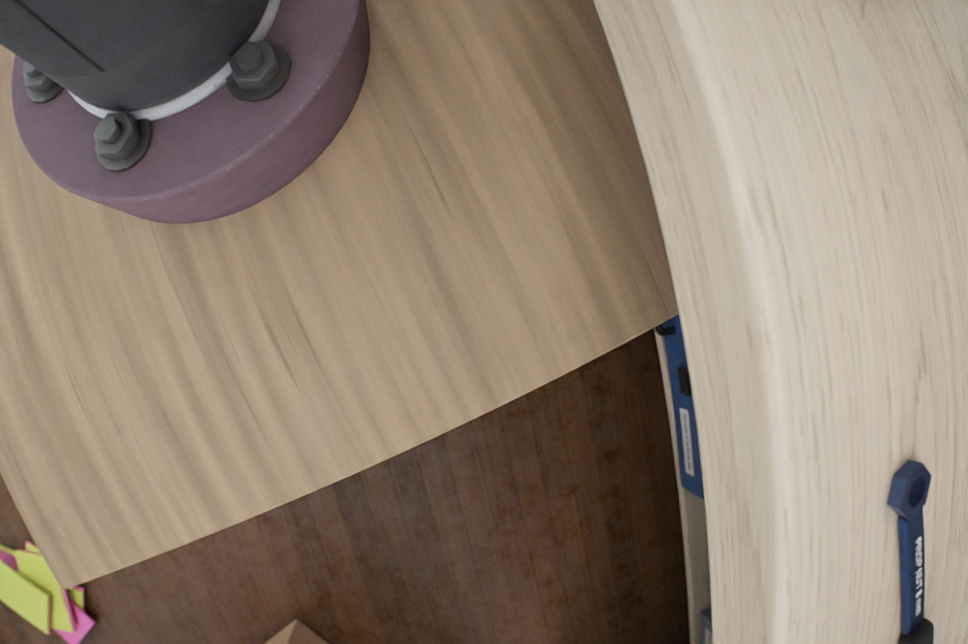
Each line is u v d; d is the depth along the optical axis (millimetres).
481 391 206
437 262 203
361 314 199
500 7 205
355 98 193
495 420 852
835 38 91
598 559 884
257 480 193
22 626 707
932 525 99
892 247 93
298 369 195
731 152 87
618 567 891
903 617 97
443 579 843
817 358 90
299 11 149
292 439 195
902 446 95
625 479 888
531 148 208
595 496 880
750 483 101
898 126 94
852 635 95
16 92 132
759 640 100
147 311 186
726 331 102
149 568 762
